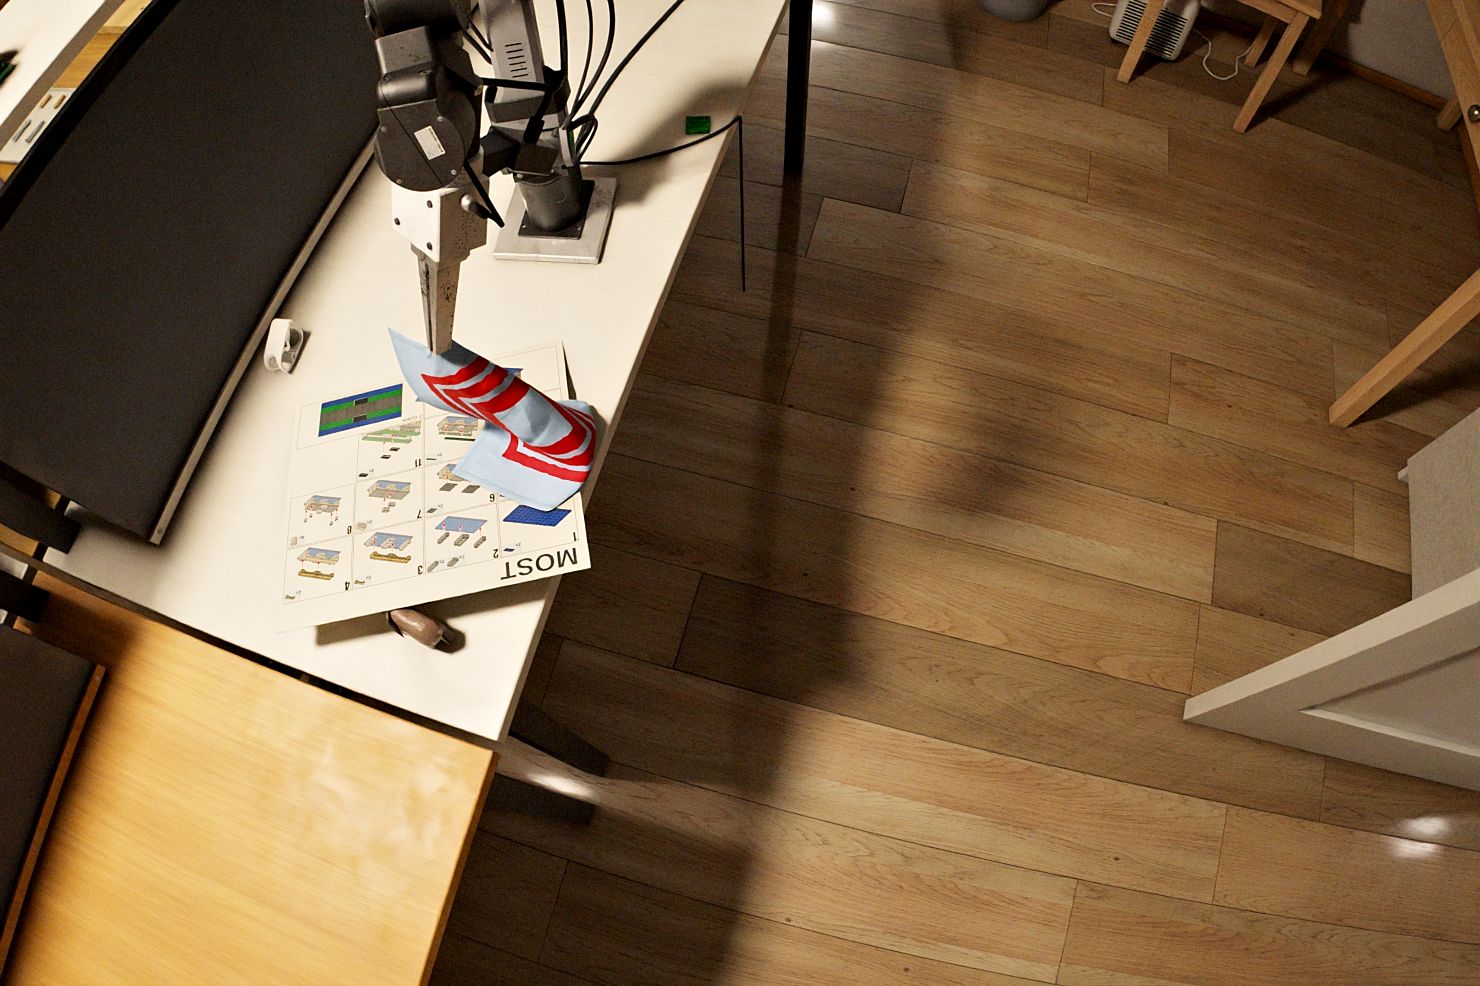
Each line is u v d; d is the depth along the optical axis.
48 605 0.846
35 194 0.720
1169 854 1.433
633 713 1.542
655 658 1.580
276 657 0.829
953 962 1.374
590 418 0.886
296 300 0.997
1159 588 1.624
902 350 1.823
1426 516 1.551
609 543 1.663
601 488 1.706
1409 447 1.744
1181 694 1.544
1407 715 1.201
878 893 1.422
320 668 0.826
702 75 1.133
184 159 0.861
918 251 1.924
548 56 1.155
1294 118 2.144
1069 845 1.446
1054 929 1.391
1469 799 1.441
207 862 0.748
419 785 0.784
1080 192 2.002
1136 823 1.457
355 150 1.064
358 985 0.711
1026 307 1.868
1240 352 1.832
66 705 0.778
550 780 1.496
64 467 0.776
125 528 0.840
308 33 0.976
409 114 0.474
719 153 1.077
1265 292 1.899
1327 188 2.042
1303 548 1.653
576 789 1.490
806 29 1.608
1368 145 2.119
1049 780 1.491
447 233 0.590
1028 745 1.515
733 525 1.677
